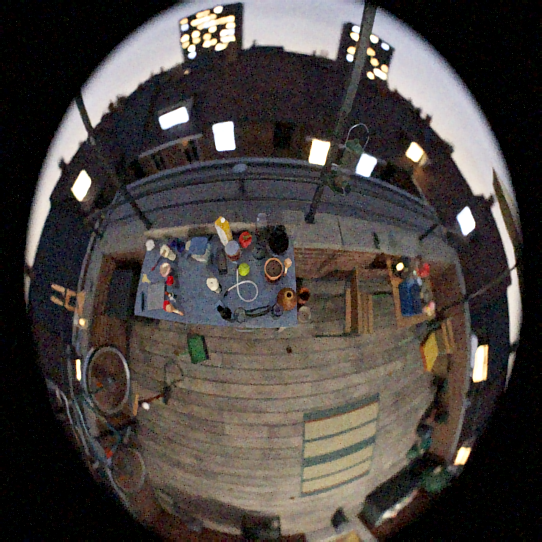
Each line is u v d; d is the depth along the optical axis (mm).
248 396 1400
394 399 1373
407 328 1707
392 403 1355
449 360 1180
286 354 1572
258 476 1040
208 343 1547
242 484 970
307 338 1637
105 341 947
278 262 840
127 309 984
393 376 1486
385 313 1769
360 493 813
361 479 942
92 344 724
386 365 1541
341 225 1183
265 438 1244
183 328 1569
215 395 1373
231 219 1130
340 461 1111
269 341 1606
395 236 1216
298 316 1580
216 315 807
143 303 781
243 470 1061
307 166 2497
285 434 1270
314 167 2504
